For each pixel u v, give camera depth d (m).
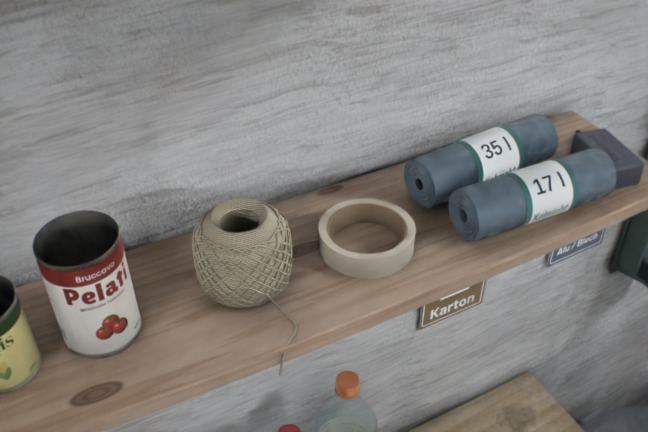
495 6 0.803
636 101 1.028
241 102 0.712
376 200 0.761
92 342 0.617
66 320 0.604
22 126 0.617
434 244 0.743
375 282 0.701
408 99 0.817
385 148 0.844
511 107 0.905
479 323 1.175
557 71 0.909
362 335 1.033
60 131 0.637
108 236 0.629
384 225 0.767
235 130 0.727
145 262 0.729
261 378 0.980
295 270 0.716
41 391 0.599
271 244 0.641
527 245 0.738
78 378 0.611
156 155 0.700
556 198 0.738
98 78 0.625
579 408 1.612
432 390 1.218
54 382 0.608
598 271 1.274
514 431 1.233
